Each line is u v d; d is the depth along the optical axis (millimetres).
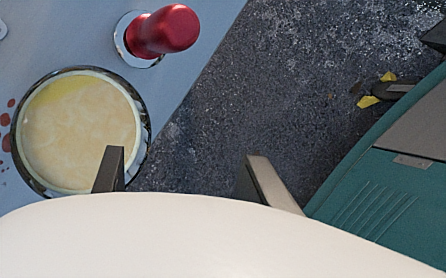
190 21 164
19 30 241
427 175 911
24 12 240
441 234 835
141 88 253
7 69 241
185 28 164
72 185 142
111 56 249
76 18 244
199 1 254
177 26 164
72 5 243
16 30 240
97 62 248
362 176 1001
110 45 248
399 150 980
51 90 138
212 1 256
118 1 247
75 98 139
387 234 886
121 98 142
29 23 241
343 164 1075
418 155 948
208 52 258
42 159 140
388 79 1228
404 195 911
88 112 140
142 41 204
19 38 241
